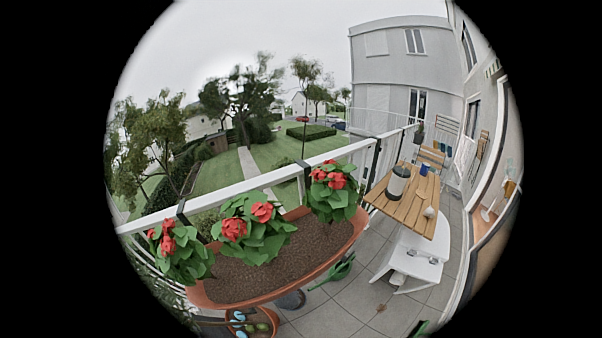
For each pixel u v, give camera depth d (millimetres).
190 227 106
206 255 97
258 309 269
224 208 133
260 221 111
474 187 681
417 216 407
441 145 1272
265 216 116
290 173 272
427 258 331
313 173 200
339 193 184
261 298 94
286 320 303
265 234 134
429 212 358
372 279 539
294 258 199
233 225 96
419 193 534
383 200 546
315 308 423
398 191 503
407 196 541
